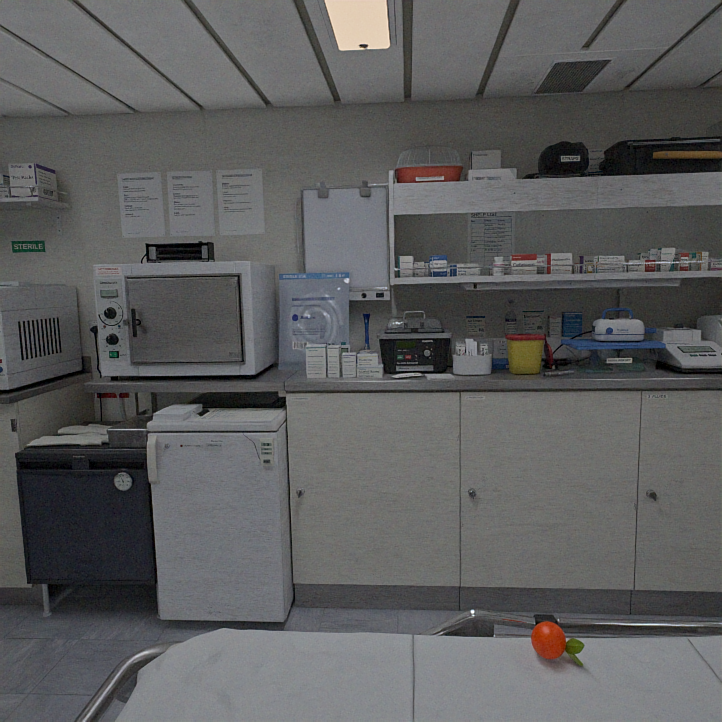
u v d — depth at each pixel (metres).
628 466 2.282
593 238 2.683
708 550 2.303
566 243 2.694
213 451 2.227
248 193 2.770
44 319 2.622
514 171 2.344
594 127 2.625
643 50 2.127
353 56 2.117
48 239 2.870
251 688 0.992
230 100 2.593
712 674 1.005
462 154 2.680
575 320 2.687
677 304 2.700
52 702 1.960
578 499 2.314
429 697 0.958
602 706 0.935
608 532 2.322
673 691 0.966
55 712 1.913
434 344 2.406
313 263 2.675
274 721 0.917
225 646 1.101
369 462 2.355
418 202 2.353
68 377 2.786
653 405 2.245
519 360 2.350
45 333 2.628
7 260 2.899
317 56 2.158
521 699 0.953
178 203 2.800
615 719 0.907
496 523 2.350
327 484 2.379
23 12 1.738
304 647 1.096
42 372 2.604
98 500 2.319
